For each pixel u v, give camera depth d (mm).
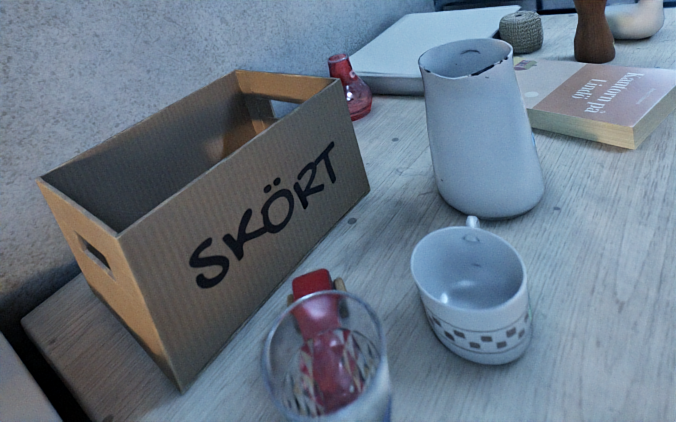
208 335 469
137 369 496
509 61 498
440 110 524
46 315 615
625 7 870
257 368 455
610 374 382
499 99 498
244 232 494
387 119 832
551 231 511
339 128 598
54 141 652
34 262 642
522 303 385
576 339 408
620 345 398
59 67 654
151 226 419
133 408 460
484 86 491
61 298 635
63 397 680
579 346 403
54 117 651
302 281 451
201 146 724
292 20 996
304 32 1025
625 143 605
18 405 457
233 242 484
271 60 952
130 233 406
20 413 449
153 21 755
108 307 576
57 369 536
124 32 720
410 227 565
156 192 675
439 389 396
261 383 440
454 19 1117
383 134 786
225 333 483
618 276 450
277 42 964
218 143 746
